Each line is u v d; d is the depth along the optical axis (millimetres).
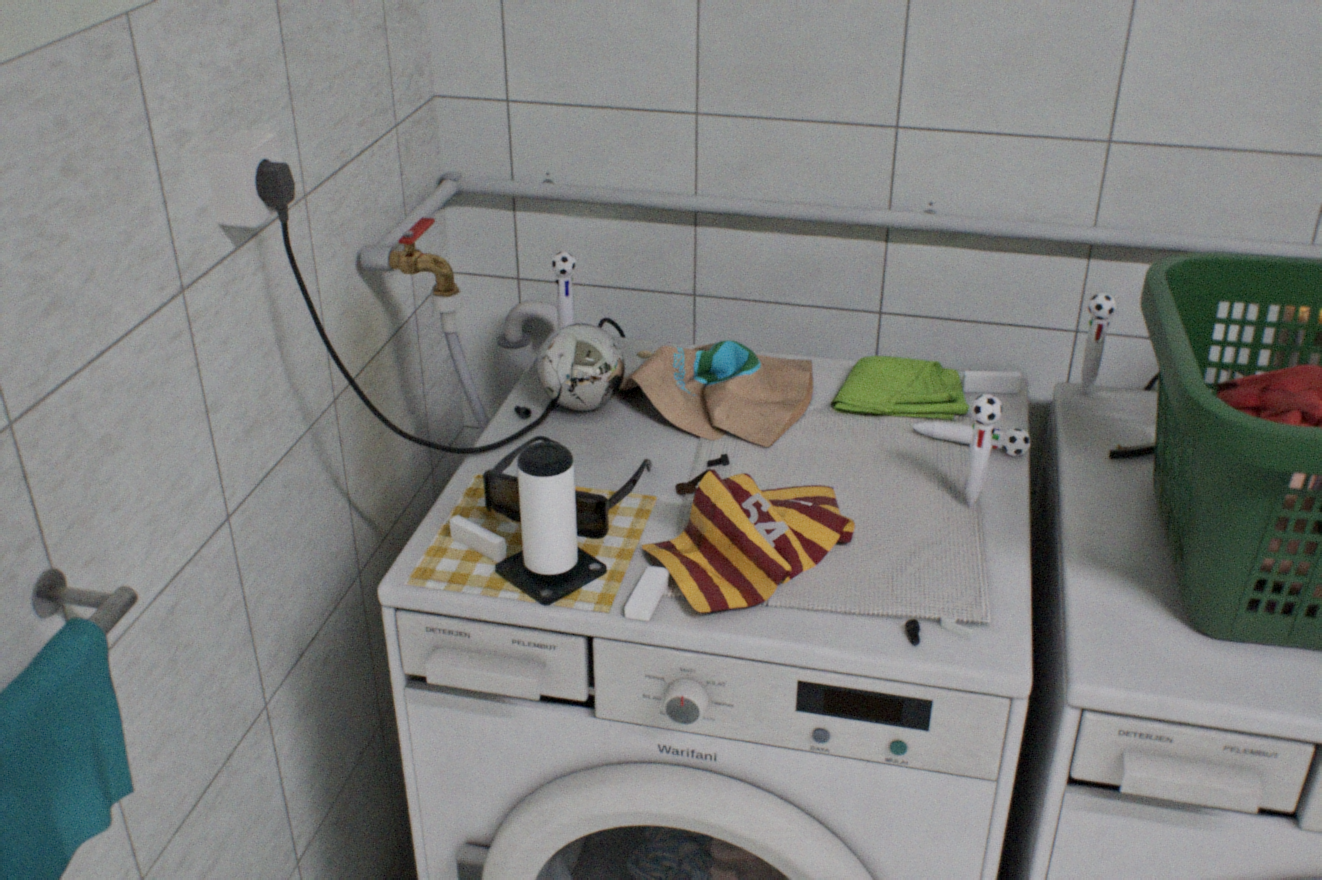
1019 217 1658
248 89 1296
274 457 1433
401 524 1807
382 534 1747
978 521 1340
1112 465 1436
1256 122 1541
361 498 1668
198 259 1243
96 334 1106
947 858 1269
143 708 1239
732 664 1204
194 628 1311
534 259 1840
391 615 1273
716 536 1267
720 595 1213
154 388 1197
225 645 1375
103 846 1200
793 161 1687
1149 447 1449
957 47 1573
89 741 1016
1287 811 1255
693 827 1277
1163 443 1293
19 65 980
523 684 1239
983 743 1185
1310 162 1549
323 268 1495
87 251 1082
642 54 1662
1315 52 1490
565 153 1751
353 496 1644
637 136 1717
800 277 1764
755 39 1622
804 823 1265
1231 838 1180
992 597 1237
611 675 1244
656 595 1220
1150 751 1148
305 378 1482
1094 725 1148
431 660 1258
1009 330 1736
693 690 1213
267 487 1425
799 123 1661
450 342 1599
